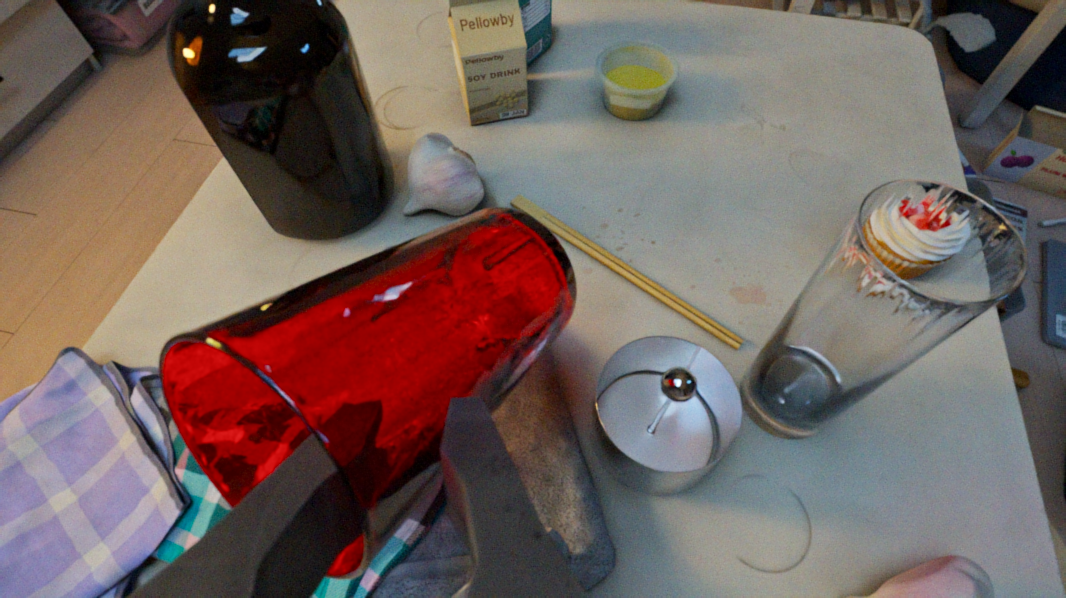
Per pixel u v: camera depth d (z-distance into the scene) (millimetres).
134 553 294
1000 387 361
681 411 351
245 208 443
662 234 428
